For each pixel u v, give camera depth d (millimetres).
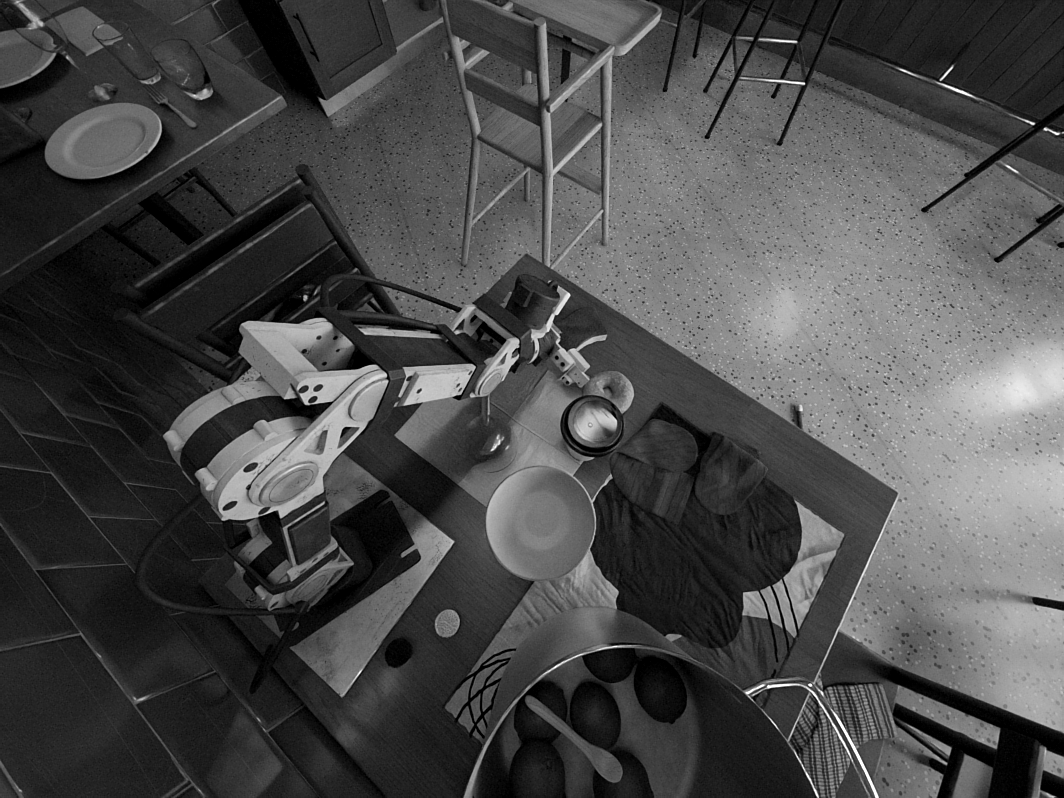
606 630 397
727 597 566
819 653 542
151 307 623
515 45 851
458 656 539
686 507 610
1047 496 1355
